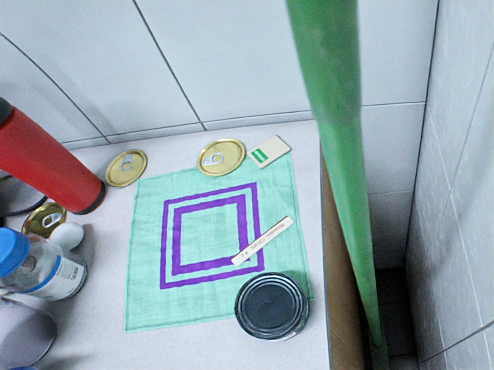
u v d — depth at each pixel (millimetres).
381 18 444
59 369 356
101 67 427
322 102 153
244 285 403
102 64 423
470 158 389
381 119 619
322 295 433
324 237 510
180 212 490
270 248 465
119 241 460
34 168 376
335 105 155
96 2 347
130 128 543
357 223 264
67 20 358
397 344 1198
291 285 407
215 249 461
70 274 392
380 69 521
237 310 388
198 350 386
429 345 845
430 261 721
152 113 524
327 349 397
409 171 774
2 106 331
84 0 342
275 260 456
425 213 727
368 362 1161
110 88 462
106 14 363
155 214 487
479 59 324
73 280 397
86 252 447
